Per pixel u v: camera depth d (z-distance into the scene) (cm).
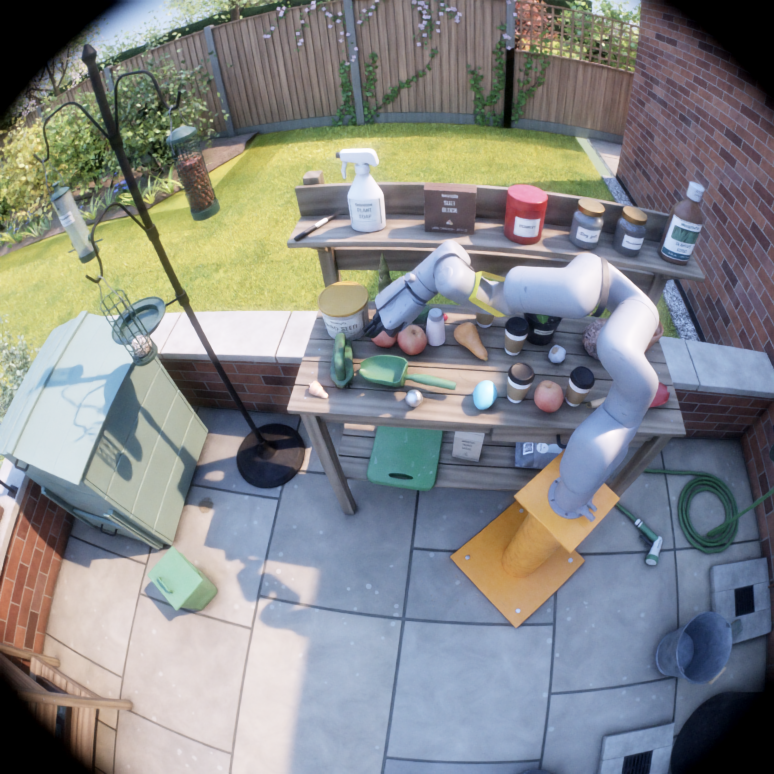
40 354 143.5
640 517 167.6
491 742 119.6
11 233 411.5
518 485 152.5
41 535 152.4
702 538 155.1
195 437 192.2
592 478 75.8
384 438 164.3
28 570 138.6
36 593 140.7
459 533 172.4
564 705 124.9
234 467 195.7
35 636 131.4
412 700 133.0
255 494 187.5
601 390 110.4
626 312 63.7
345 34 368.4
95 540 172.8
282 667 141.8
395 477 157.8
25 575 135.8
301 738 123.6
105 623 147.8
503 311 85.2
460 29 350.5
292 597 159.5
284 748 120.6
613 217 95.4
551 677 133.4
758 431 165.4
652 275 110.5
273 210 345.4
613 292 68.5
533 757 113.1
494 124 449.7
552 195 94.4
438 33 358.3
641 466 120.5
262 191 375.9
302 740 123.1
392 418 109.9
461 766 114.4
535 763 111.3
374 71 410.3
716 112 165.1
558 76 378.1
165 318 192.5
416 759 118.0
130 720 120.3
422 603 156.2
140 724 120.0
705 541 154.5
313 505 183.2
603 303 65.2
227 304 276.8
